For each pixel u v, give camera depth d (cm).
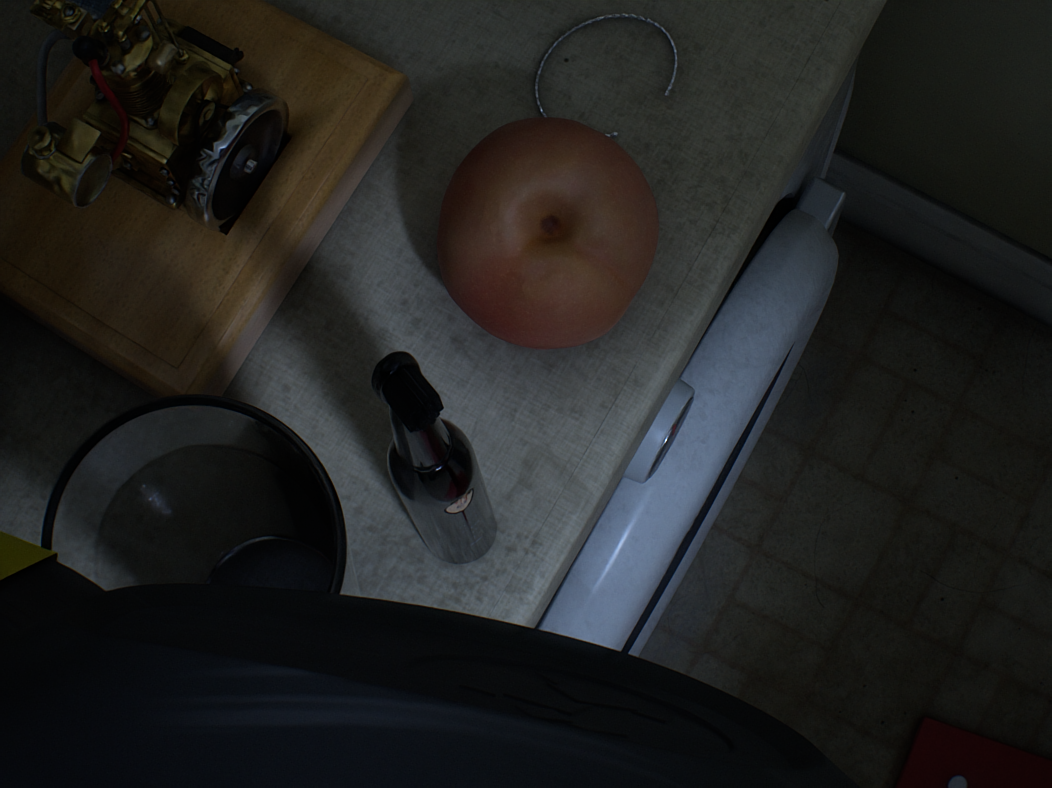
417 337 64.9
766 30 69.3
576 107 68.2
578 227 58.9
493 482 62.9
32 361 64.7
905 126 143.5
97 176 58.9
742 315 93.5
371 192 67.0
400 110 67.2
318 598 19.0
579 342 61.0
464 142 67.7
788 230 101.2
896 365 158.8
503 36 69.3
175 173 61.6
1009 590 150.9
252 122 61.5
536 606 61.7
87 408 64.0
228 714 14.1
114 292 62.4
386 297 65.5
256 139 62.6
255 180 64.3
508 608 61.2
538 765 13.9
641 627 123.6
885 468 155.3
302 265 65.4
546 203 59.1
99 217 63.4
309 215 63.8
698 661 149.3
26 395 64.2
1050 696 147.3
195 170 59.9
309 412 63.9
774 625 150.4
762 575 152.0
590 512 62.9
